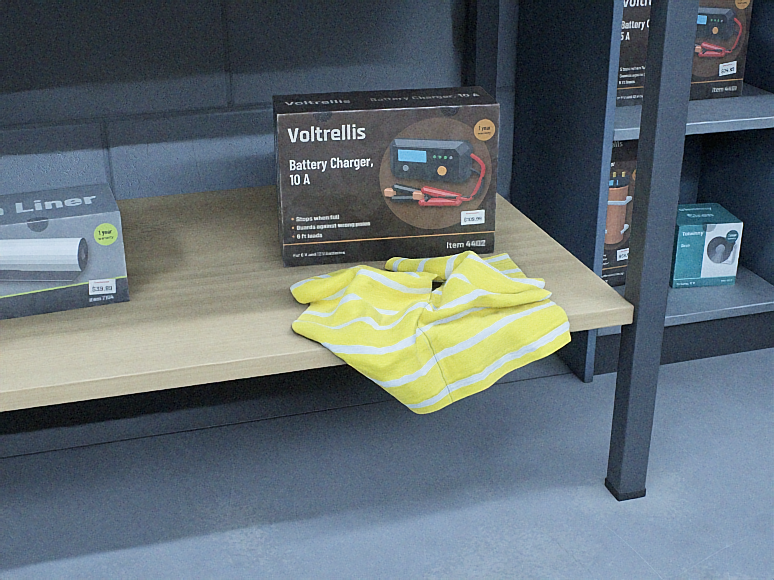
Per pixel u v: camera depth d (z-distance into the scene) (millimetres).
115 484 1446
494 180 1411
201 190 1747
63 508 1395
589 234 1619
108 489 1435
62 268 1268
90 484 1446
